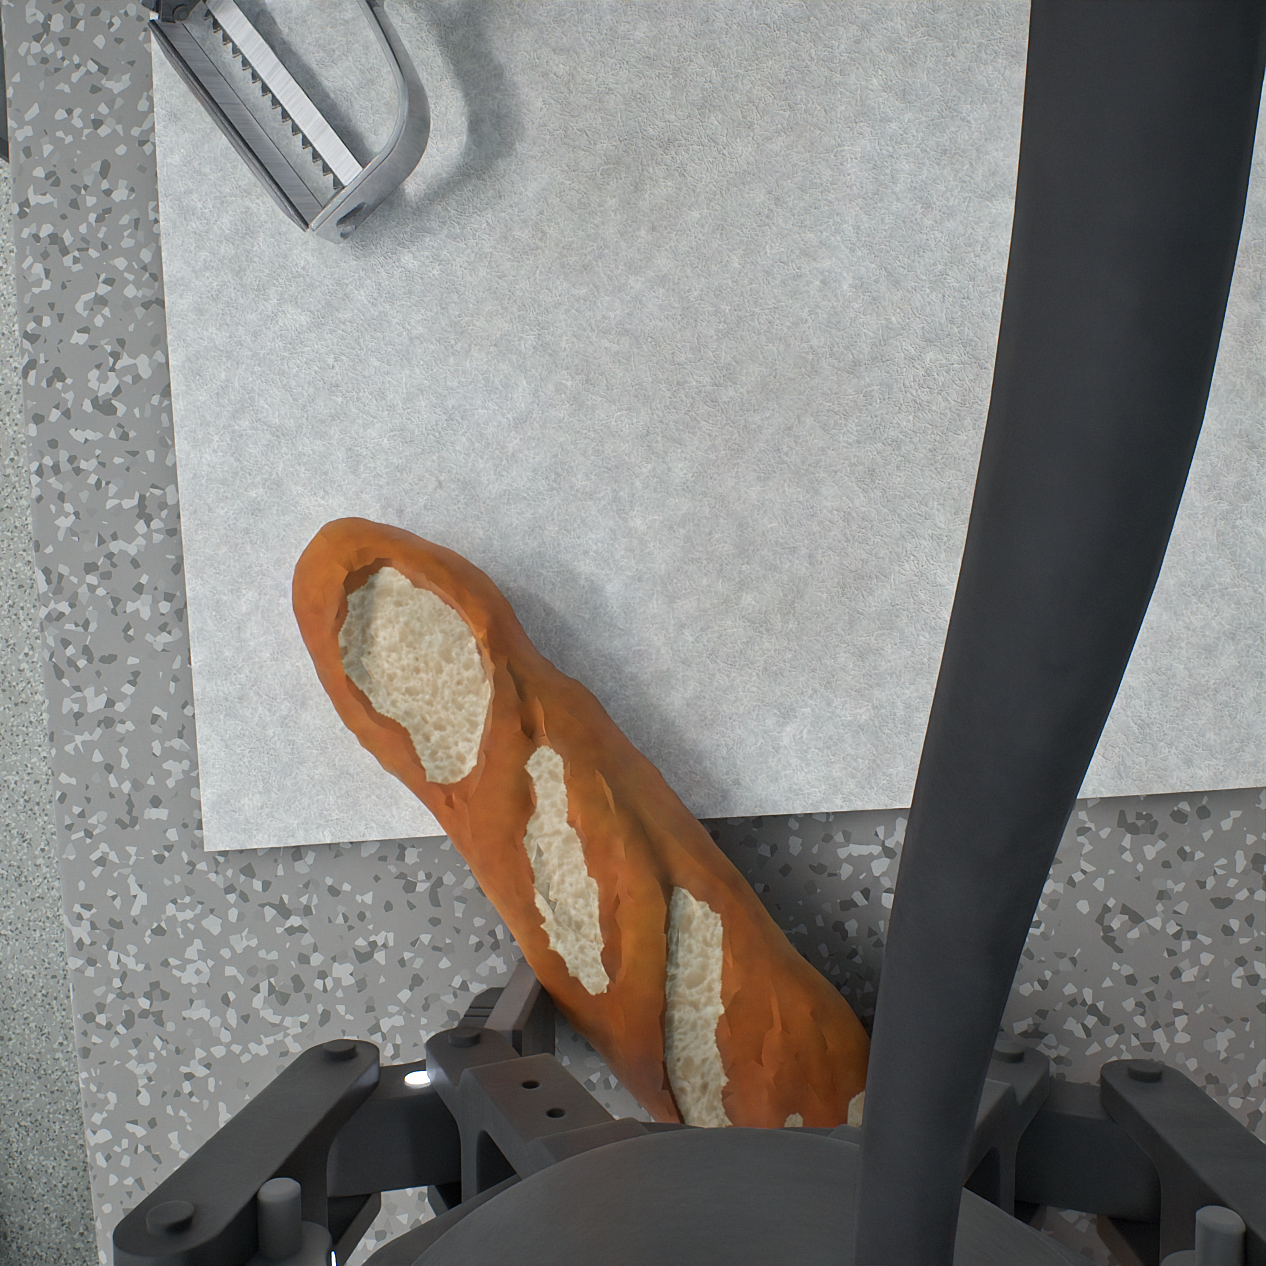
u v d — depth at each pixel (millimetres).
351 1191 159
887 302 208
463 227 215
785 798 209
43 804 1187
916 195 207
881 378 208
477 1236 82
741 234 210
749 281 210
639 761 199
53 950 1186
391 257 216
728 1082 187
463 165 215
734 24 210
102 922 227
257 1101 149
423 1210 221
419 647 194
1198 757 202
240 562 219
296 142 218
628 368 212
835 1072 188
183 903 225
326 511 217
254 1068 224
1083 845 209
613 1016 189
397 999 221
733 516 210
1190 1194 128
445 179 215
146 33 226
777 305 209
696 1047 189
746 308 210
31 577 1188
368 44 217
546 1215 80
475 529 215
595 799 188
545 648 213
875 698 208
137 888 226
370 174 201
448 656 193
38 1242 1188
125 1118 226
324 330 217
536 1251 75
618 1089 217
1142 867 208
